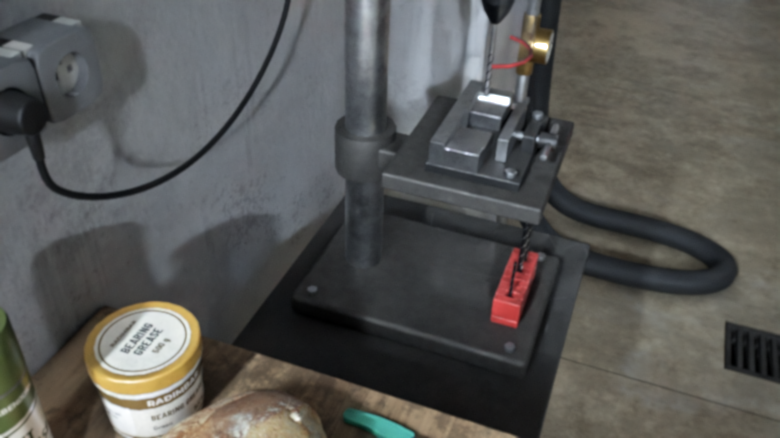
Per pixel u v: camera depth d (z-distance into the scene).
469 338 1.094
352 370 1.084
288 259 1.362
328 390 0.772
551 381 1.079
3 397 0.572
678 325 2.153
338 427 0.735
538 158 1.014
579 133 3.019
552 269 1.225
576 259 1.302
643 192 2.692
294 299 1.157
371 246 1.187
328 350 1.114
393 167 0.985
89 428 0.727
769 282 2.317
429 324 1.114
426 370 1.088
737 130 3.073
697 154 2.913
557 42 3.738
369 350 1.116
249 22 1.032
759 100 3.291
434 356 1.111
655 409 1.908
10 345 0.566
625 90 3.335
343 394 0.768
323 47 1.287
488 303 1.155
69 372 0.782
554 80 3.396
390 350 1.118
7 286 0.723
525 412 1.033
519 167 0.968
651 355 2.056
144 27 0.823
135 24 0.808
